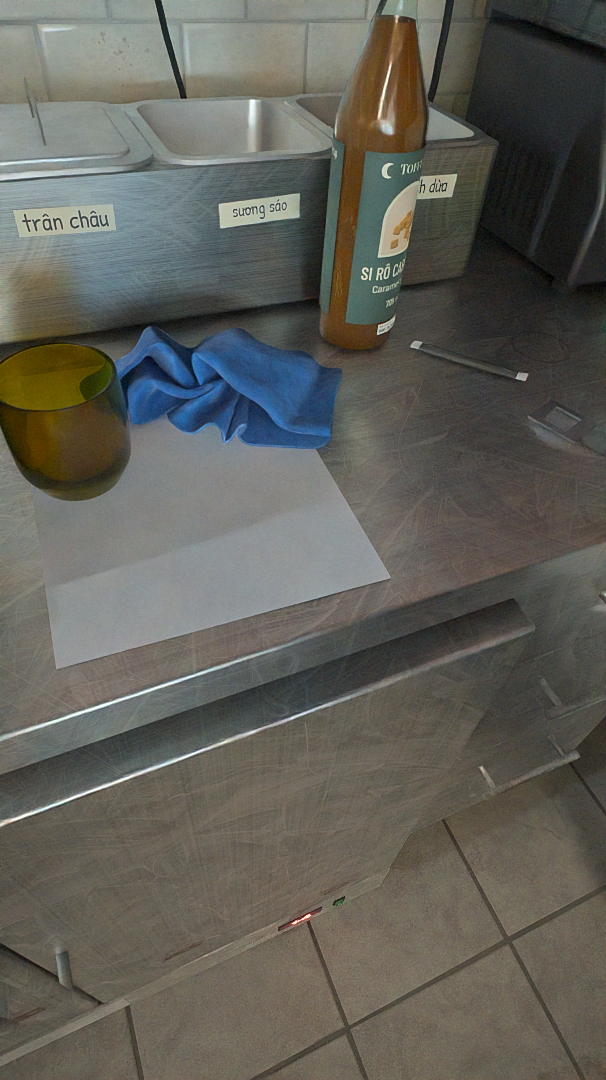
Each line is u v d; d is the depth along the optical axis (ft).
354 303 1.785
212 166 1.662
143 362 1.690
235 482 1.494
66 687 1.117
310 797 1.782
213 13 2.234
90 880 1.553
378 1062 3.082
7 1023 1.756
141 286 1.816
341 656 1.335
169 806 1.410
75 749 1.255
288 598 1.274
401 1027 3.179
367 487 1.515
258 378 1.621
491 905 3.579
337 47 2.464
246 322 1.996
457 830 3.840
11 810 1.171
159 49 2.247
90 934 1.895
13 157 1.548
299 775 1.609
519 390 1.835
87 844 1.379
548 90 2.058
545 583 1.488
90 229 1.652
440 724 1.774
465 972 3.352
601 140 1.930
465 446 1.645
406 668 1.427
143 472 1.497
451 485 1.539
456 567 1.362
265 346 1.704
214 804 1.515
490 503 1.505
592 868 3.743
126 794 1.272
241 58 2.364
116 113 1.864
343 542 1.386
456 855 3.743
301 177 1.774
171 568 1.307
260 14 2.290
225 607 1.250
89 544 1.337
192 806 1.466
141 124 1.823
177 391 1.593
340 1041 3.125
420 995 3.273
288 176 1.757
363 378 1.826
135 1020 3.131
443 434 1.673
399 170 1.533
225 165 1.673
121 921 1.928
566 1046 3.172
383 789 2.035
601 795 4.043
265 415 1.662
